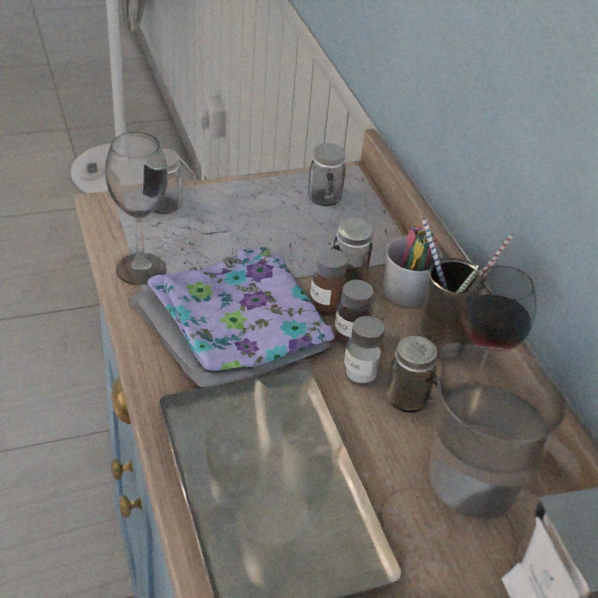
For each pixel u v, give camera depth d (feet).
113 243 4.712
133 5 11.004
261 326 4.228
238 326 4.232
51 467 7.334
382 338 3.996
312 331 4.170
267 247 4.775
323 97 6.090
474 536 3.592
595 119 3.441
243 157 8.266
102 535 6.922
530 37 3.759
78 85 11.556
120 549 6.847
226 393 4.006
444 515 3.651
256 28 7.282
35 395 7.860
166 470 3.708
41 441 7.512
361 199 5.144
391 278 4.461
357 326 3.987
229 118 8.546
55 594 6.557
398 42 4.922
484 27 4.081
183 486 3.592
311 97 6.313
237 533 3.515
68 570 6.697
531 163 3.885
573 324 3.774
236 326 4.231
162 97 11.511
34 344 8.291
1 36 12.282
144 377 4.062
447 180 4.624
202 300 4.369
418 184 4.949
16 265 9.036
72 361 8.174
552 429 3.529
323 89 6.067
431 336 4.228
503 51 3.963
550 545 3.082
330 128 6.052
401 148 5.085
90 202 4.945
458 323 4.146
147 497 4.520
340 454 3.548
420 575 3.450
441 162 4.657
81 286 8.888
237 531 3.522
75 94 11.398
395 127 5.118
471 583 3.443
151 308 4.295
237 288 4.468
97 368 8.135
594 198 3.516
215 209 4.977
